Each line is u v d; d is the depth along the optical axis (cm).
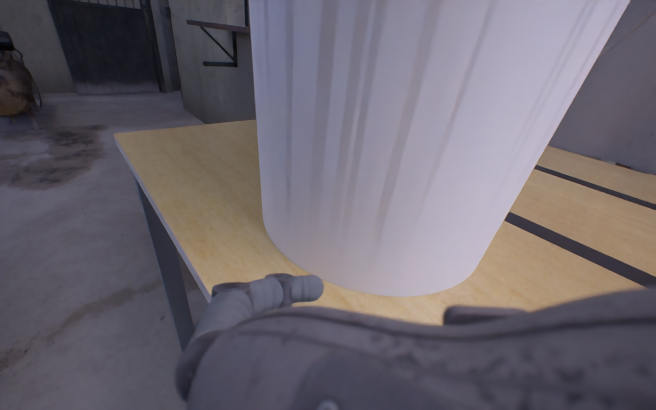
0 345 92.0
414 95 15.6
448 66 14.6
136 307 109.0
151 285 118.6
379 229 20.7
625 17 59.6
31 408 78.7
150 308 109.3
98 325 101.3
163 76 406.1
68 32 327.9
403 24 14.0
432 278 23.9
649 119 62.1
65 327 99.4
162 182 37.3
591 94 66.2
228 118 259.8
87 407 80.2
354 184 19.4
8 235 134.8
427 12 13.6
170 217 30.9
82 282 116.3
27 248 129.1
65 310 104.9
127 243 138.6
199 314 109.3
